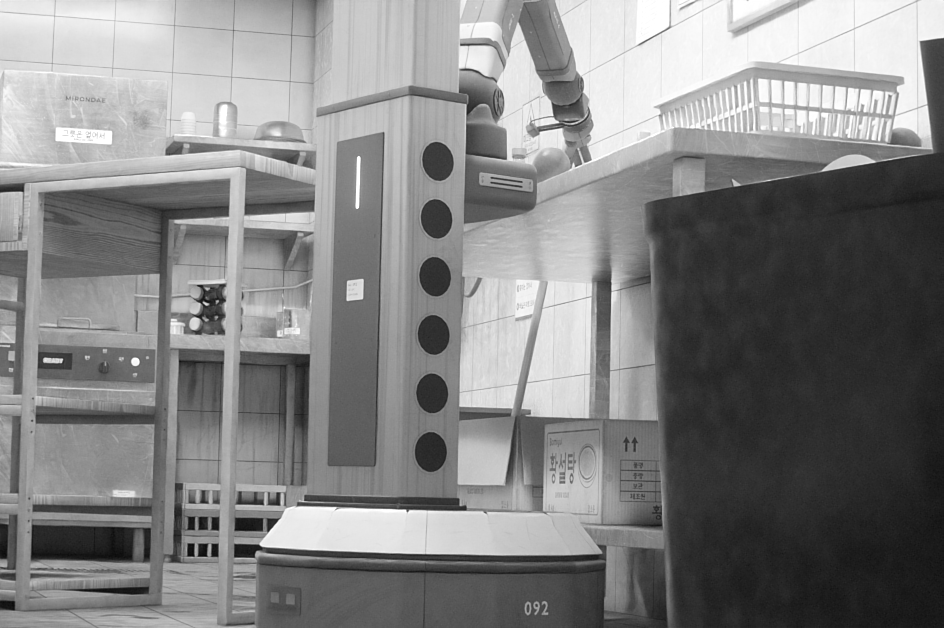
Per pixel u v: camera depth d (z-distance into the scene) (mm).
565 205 3781
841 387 1362
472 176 3331
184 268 8533
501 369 6067
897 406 1317
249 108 8667
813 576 1378
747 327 1444
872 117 3378
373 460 3235
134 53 8543
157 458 4944
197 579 6383
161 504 4937
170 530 7764
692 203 1492
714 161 3250
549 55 3837
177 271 8524
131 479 7689
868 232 1344
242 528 8517
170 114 8567
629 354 5087
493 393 6130
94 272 5020
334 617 3117
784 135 3328
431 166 3250
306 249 8690
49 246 4643
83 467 7641
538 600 3145
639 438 3931
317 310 3397
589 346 5363
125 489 7680
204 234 8569
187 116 8397
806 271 1394
